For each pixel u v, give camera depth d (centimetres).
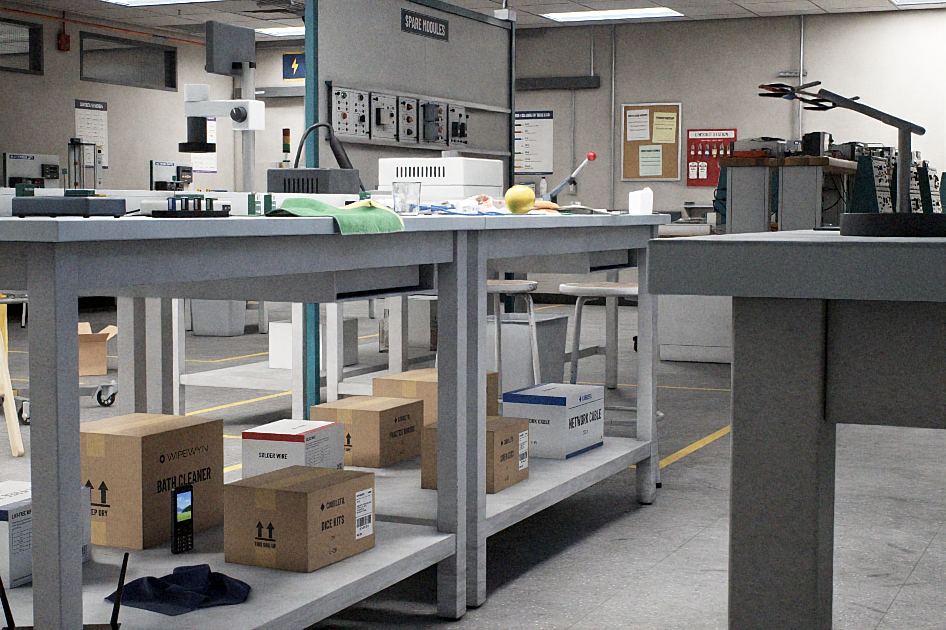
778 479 82.7
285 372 642.2
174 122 1495.0
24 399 639.4
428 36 694.8
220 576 279.8
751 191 881.8
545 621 336.5
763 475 83.0
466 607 347.5
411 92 680.6
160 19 1391.5
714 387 779.3
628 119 1416.9
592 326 1181.8
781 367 82.2
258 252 257.2
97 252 217.5
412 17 679.1
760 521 83.2
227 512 305.2
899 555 401.7
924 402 80.3
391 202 333.9
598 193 1434.6
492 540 418.6
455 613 335.5
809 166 867.4
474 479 344.0
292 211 276.6
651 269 81.7
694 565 389.8
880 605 350.9
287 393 748.9
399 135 663.8
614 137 1424.8
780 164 872.2
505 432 386.4
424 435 386.0
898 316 80.6
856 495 485.9
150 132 1459.4
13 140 1282.9
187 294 301.6
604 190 1432.0
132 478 317.1
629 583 370.9
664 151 1404.8
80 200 232.1
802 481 82.2
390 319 500.4
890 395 81.0
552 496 389.4
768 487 82.9
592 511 459.1
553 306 1421.8
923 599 356.4
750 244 79.5
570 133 1442.2
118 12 1342.6
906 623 335.7
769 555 83.2
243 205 315.4
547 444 435.2
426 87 694.6
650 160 1410.7
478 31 746.6
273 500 300.0
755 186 880.7
